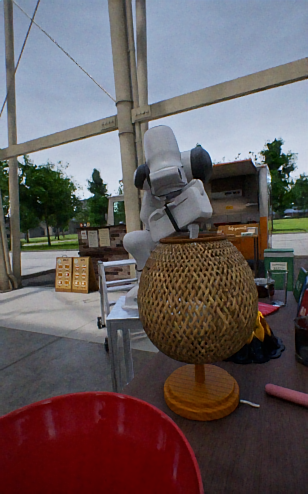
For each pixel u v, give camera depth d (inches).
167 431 11.87
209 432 18.37
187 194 21.86
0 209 194.44
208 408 19.53
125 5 132.70
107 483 13.30
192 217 21.53
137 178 41.89
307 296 33.05
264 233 199.27
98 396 14.19
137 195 142.30
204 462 16.09
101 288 104.01
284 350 29.04
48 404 13.88
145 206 47.30
